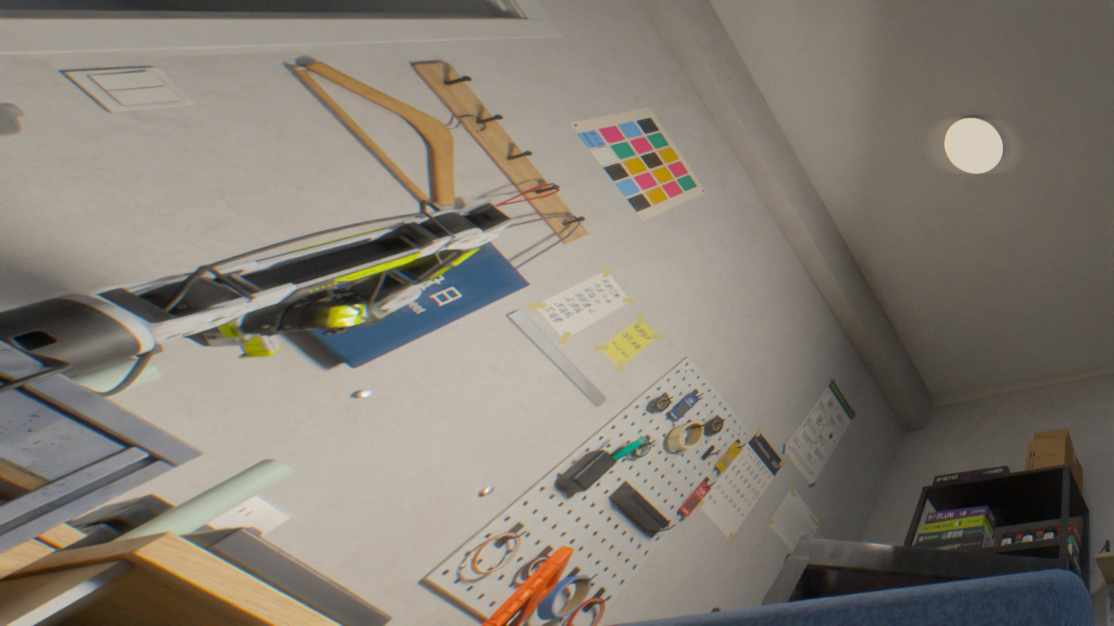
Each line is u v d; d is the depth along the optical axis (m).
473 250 0.868
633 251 1.614
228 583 0.589
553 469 1.267
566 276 1.411
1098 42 2.095
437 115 1.226
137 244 0.820
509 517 1.163
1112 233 2.514
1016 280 2.664
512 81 1.400
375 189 1.095
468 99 1.283
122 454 0.426
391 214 1.109
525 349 1.281
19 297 0.725
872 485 2.489
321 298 0.838
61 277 0.757
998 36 2.096
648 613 1.403
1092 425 2.561
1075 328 2.801
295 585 0.637
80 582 0.526
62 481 0.401
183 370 0.832
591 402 1.395
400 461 1.034
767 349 2.052
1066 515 1.767
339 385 0.983
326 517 0.931
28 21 0.774
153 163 0.851
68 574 0.549
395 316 1.046
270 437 0.895
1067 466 1.960
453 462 1.107
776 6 2.069
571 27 1.598
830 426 2.300
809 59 2.164
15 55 0.764
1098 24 2.062
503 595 1.120
